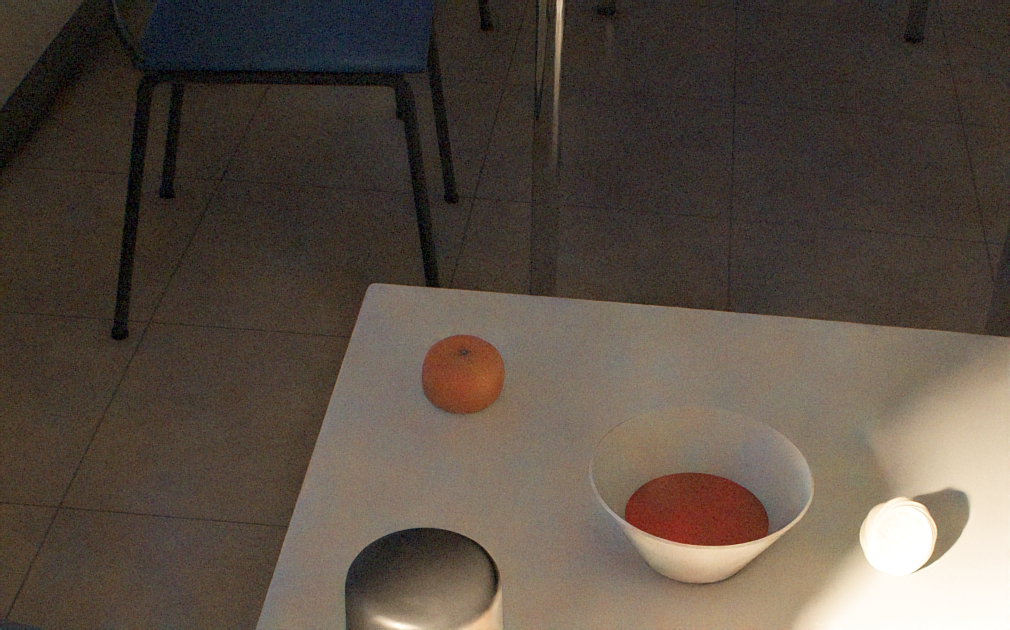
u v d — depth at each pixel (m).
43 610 2.095
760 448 1.156
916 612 1.121
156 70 2.266
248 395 2.449
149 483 2.290
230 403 2.433
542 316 1.354
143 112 2.300
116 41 3.297
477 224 2.840
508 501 1.181
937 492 1.217
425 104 3.155
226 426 2.392
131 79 3.175
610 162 3.027
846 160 3.089
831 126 3.187
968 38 3.537
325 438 1.221
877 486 1.218
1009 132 3.221
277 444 2.369
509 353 1.313
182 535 2.215
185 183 2.891
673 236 2.848
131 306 2.603
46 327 2.549
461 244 2.789
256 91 3.161
